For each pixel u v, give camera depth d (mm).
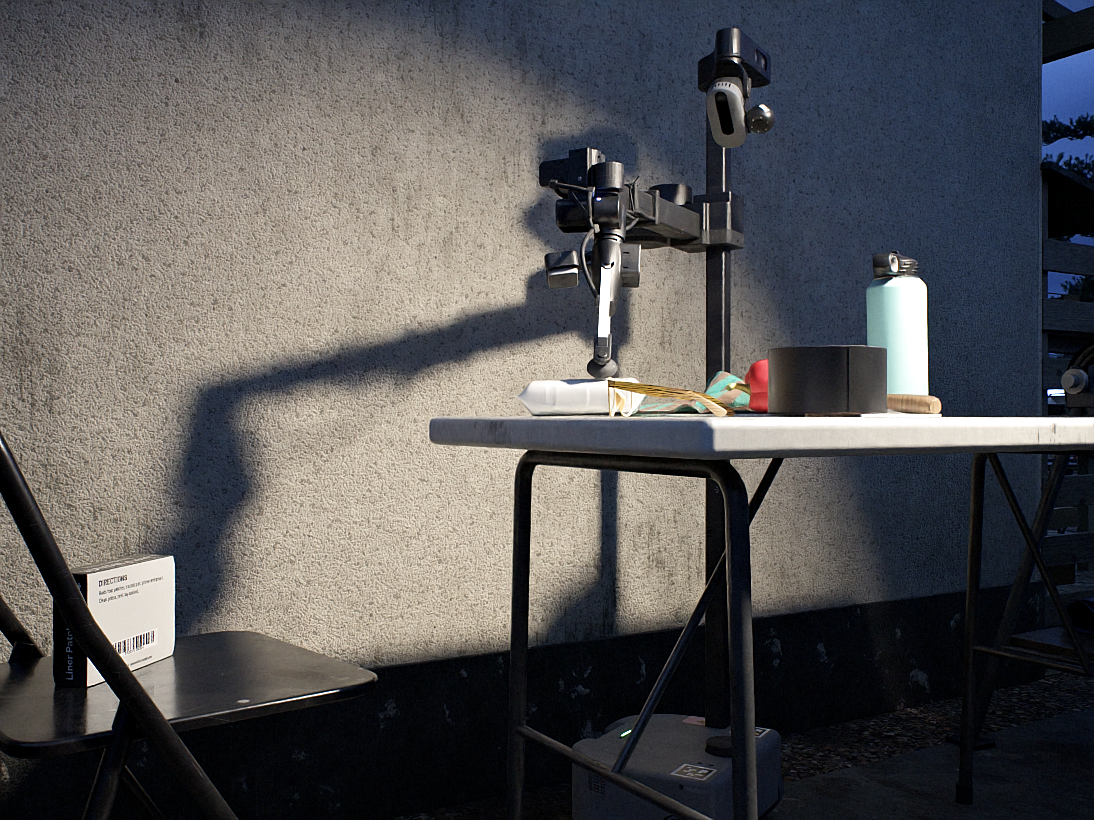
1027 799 2033
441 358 1994
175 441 1739
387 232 1936
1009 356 2900
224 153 1781
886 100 2639
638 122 2235
